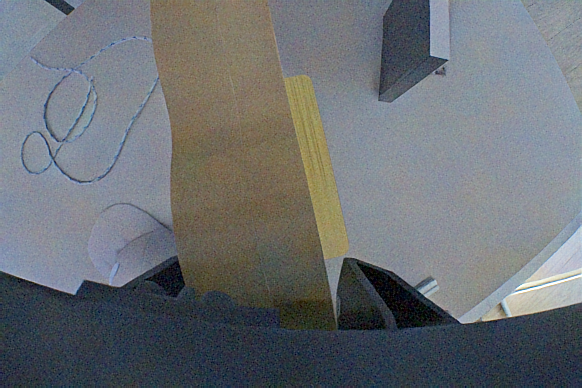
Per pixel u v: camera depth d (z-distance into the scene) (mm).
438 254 484
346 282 88
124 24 484
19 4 614
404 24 360
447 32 273
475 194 484
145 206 484
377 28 483
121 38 484
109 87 484
